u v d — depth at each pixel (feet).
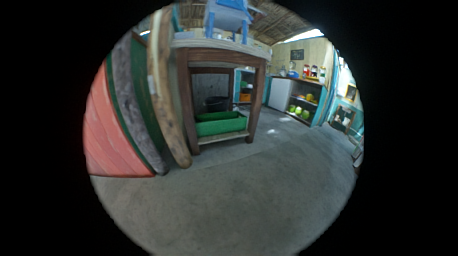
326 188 0.868
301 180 1.304
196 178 1.532
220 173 1.665
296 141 2.594
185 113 1.424
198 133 2.002
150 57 0.538
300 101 5.075
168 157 1.937
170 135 1.203
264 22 2.583
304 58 3.201
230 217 0.930
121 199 0.634
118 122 0.635
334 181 0.879
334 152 1.764
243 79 7.003
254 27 3.627
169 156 1.970
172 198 1.101
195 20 2.633
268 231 0.646
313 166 1.536
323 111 3.578
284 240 0.426
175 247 0.385
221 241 0.590
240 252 0.420
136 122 0.808
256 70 1.471
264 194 1.228
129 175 1.100
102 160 0.607
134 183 1.087
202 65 2.150
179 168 1.696
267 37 4.461
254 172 1.670
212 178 1.558
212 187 1.392
